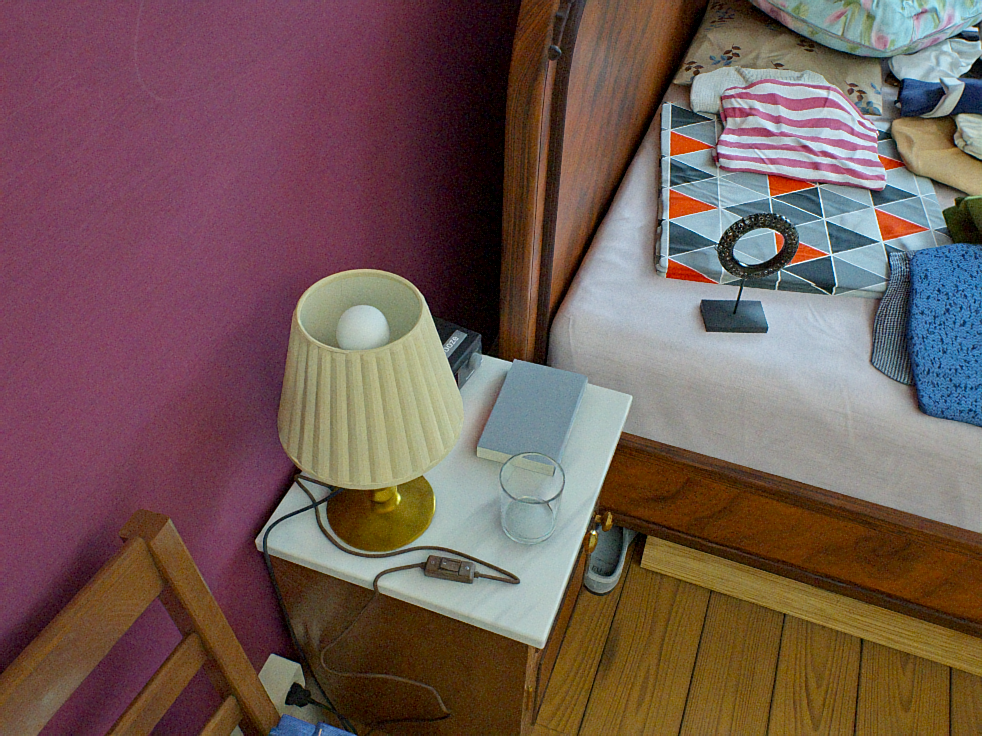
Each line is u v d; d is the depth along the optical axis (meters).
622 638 1.723
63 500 0.794
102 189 0.738
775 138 1.750
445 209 1.541
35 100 0.650
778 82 1.827
